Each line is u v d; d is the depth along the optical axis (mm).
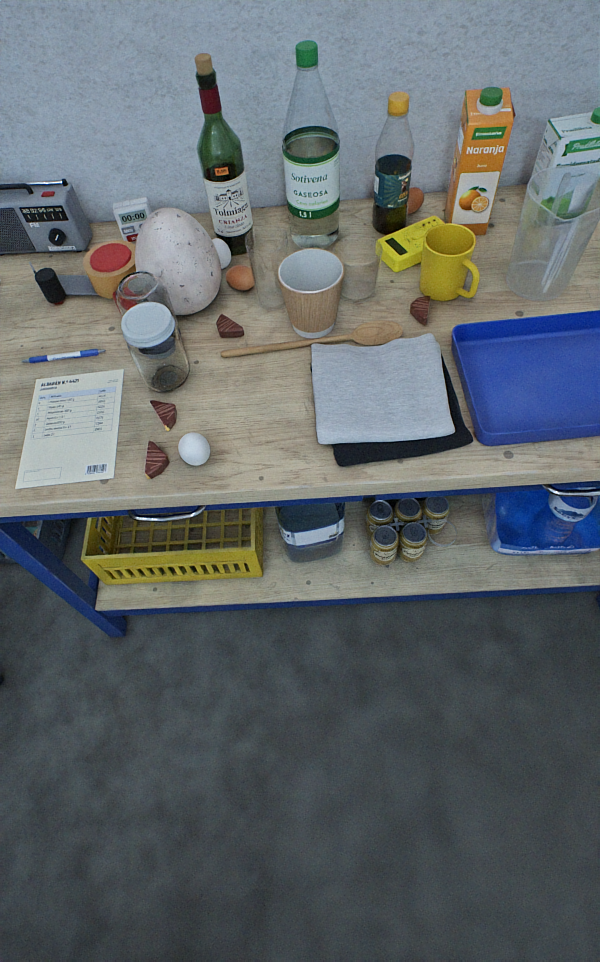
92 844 1380
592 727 1425
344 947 1244
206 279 934
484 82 972
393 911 1269
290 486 814
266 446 852
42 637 1656
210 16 882
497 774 1389
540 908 1252
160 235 877
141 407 910
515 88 981
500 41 921
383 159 1004
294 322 939
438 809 1361
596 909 1245
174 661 1591
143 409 907
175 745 1479
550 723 1437
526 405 851
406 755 1426
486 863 1300
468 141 912
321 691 1520
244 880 1319
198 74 844
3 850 1388
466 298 977
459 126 949
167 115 1003
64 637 1651
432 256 910
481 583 1386
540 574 1386
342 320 973
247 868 1331
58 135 1027
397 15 888
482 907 1261
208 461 847
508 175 1114
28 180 1097
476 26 903
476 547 1434
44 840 1392
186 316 1008
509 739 1426
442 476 803
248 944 1259
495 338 918
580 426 781
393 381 860
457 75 961
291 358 938
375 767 1417
